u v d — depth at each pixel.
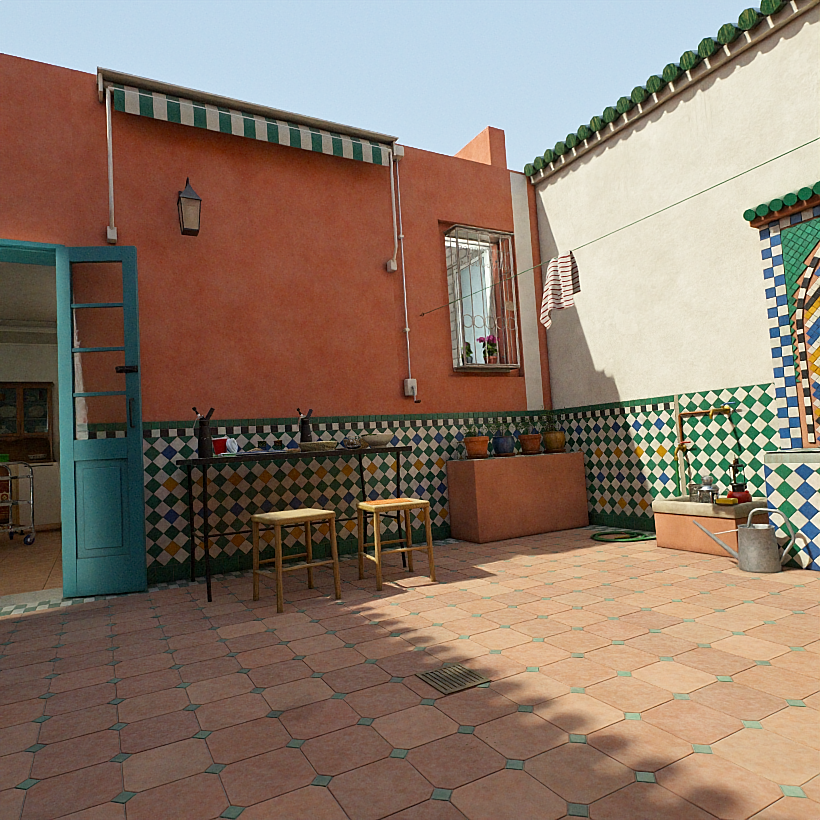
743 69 3.587
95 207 3.515
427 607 2.627
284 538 3.894
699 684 1.662
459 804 1.176
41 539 6.052
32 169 3.371
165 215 3.708
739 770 1.235
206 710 1.689
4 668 2.155
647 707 1.542
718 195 3.749
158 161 3.715
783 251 3.332
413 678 1.830
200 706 1.719
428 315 4.613
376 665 1.965
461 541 4.346
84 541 3.269
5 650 2.372
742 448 3.642
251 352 3.900
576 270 3.125
